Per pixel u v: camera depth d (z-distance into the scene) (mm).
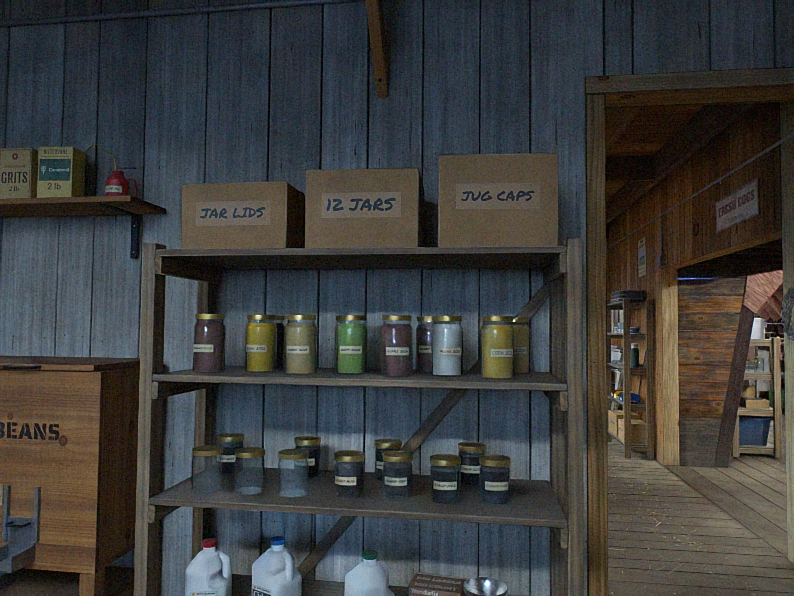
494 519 1511
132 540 1900
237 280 2091
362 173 1662
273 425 2049
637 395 6447
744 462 6028
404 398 1988
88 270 2175
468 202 1610
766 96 1941
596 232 1906
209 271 1974
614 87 1918
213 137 2127
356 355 1719
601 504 1868
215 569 1706
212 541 1746
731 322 5839
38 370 1770
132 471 1899
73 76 2218
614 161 5174
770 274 5796
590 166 1918
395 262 1783
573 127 1947
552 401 1653
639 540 3784
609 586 3100
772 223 3703
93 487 1727
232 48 2132
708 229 4739
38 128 2230
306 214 1675
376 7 1846
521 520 1502
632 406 6213
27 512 1754
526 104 1972
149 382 1662
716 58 1892
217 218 1718
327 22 2084
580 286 1506
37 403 1764
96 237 2176
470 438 1951
